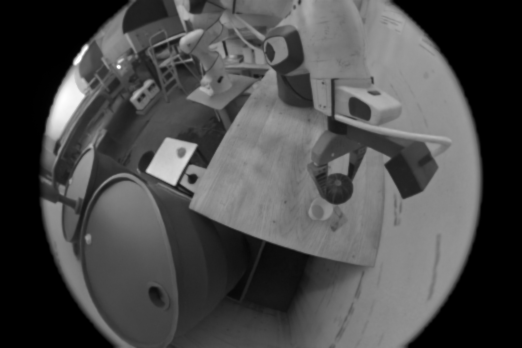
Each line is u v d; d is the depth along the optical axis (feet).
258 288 3.483
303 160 1.594
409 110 0.987
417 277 0.494
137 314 0.612
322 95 0.523
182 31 7.123
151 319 0.611
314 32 0.342
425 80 0.612
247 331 1.905
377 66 1.715
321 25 0.303
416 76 0.740
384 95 0.385
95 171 1.313
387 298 0.671
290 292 3.358
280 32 0.437
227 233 2.194
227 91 2.439
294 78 1.493
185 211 1.315
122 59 4.212
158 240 0.879
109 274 0.744
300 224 1.338
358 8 1.842
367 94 0.389
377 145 0.463
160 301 0.746
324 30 0.313
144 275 0.769
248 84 2.472
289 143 1.695
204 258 1.140
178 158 2.906
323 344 0.986
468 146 0.256
